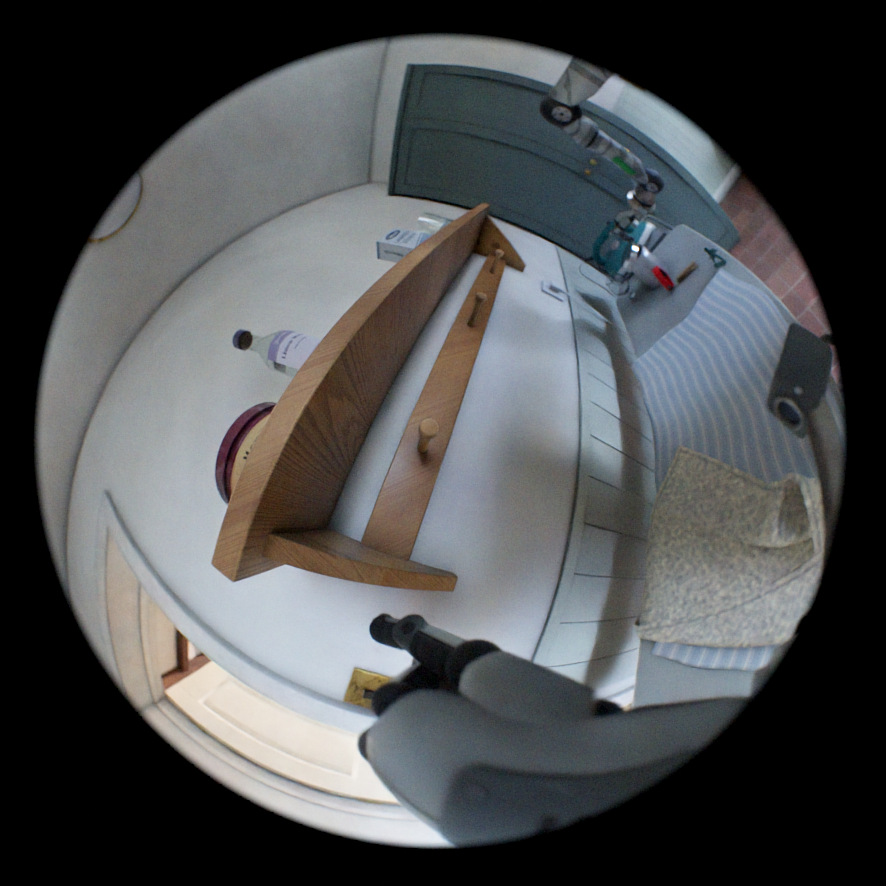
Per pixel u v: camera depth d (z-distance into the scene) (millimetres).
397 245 362
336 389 181
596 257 492
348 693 182
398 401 368
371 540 270
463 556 302
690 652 79
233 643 167
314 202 753
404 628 63
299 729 314
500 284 567
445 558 297
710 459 179
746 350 110
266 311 391
